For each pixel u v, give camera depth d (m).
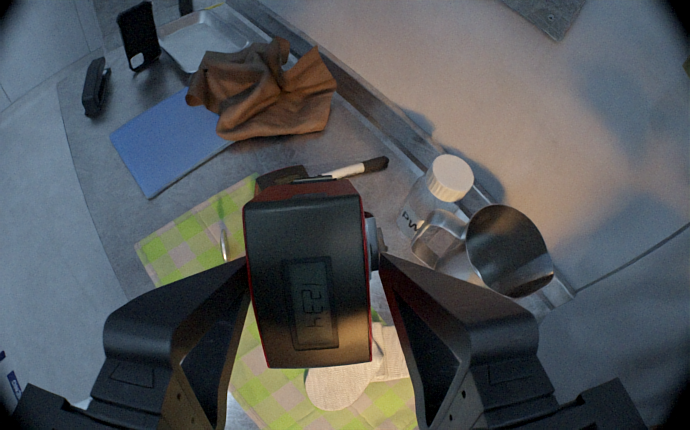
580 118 0.316
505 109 0.398
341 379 0.392
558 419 0.054
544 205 0.423
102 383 0.057
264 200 0.126
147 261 0.429
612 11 0.213
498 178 0.470
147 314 0.072
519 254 0.413
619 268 0.355
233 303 0.120
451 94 0.455
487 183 0.492
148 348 0.065
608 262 0.367
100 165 0.487
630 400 0.052
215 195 0.494
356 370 0.396
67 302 1.130
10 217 1.230
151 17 0.539
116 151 0.505
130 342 0.064
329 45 0.596
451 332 0.079
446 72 0.439
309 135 0.573
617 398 0.054
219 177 0.510
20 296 1.070
